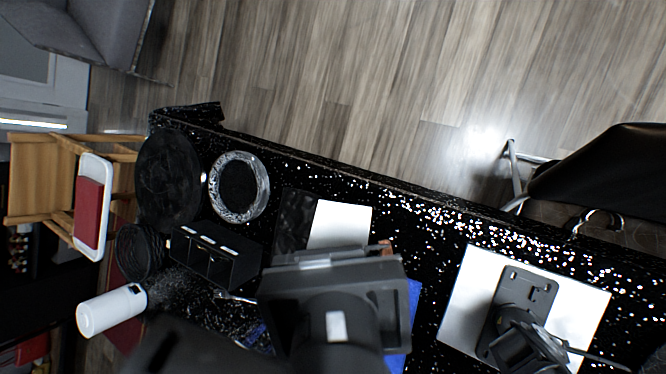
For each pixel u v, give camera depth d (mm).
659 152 327
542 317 402
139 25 1510
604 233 601
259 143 729
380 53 1239
